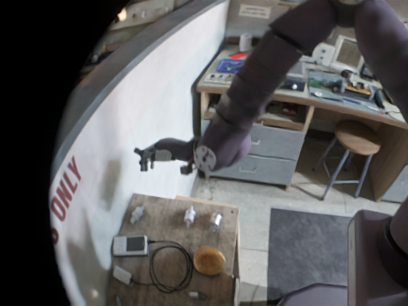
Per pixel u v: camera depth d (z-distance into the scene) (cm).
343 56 138.8
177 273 56.1
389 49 29.8
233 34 131.7
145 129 66.1
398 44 29.2
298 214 167.6
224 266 59.0
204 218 67.7
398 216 46.7
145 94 59.1
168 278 54.3
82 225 35.0
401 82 32.3
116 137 47.9
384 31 28.7
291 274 142.5
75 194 31.7
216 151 39.5
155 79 62.8
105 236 46.6
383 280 45.4
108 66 38.5
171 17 64.7
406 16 125.5
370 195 195.7
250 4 115.2
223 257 59.4
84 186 35.4
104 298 42.1
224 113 36.7
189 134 120.8
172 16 65.6
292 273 143.0
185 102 101.7
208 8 79.7
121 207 56.4
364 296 42.7
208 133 38.6
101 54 86.8
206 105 117.4
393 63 31.0
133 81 48.7
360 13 27.8
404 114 36.6
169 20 62.2
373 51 31.1
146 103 61.8
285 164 151.6
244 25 127.5
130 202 61.5
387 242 46.4
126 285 47.9
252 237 149.0
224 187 162.9
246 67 33.5
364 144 148.6
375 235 50.9
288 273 142.4
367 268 46.0
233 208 72.5
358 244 49.7
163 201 66.0
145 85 57.1
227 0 105.2
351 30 136.9
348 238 56.0
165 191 96.8
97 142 38.7
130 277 47.9
